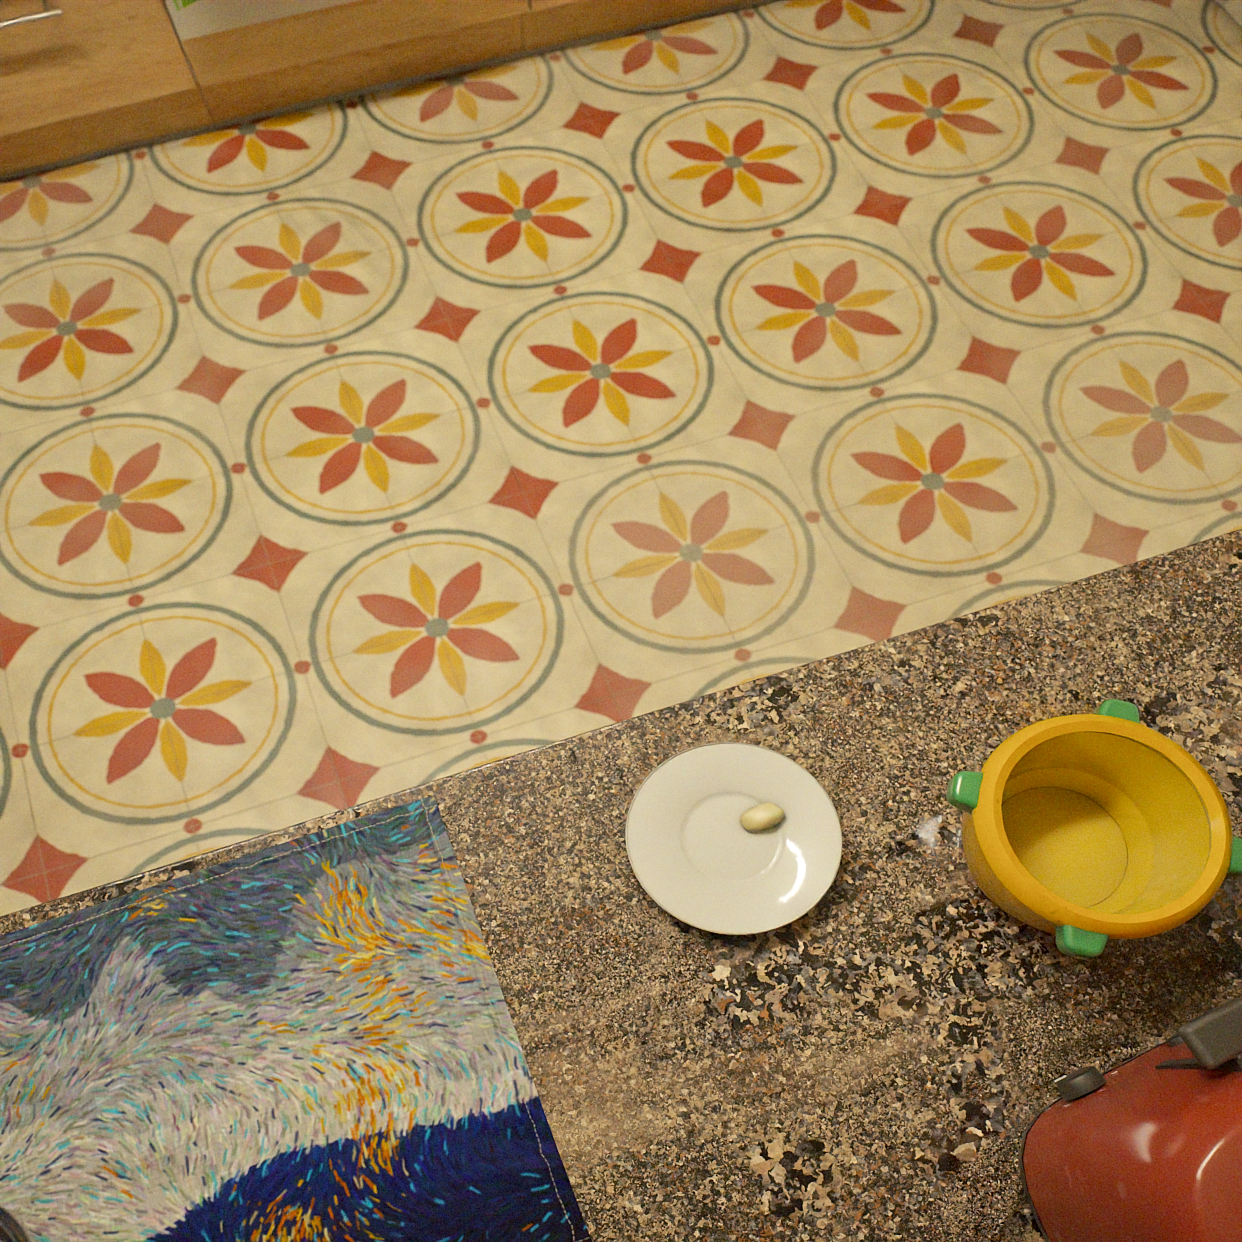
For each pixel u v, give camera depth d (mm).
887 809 721
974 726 744
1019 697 753
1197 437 1911
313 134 2232
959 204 2141
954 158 2193
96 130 2159
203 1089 651
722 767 719
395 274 2076
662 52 2327
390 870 705
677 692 1718
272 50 2059
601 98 2269
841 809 721
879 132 2224
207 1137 640
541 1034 664
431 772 1666
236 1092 650
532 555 1822
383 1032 664
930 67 2304
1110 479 1877
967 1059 657
